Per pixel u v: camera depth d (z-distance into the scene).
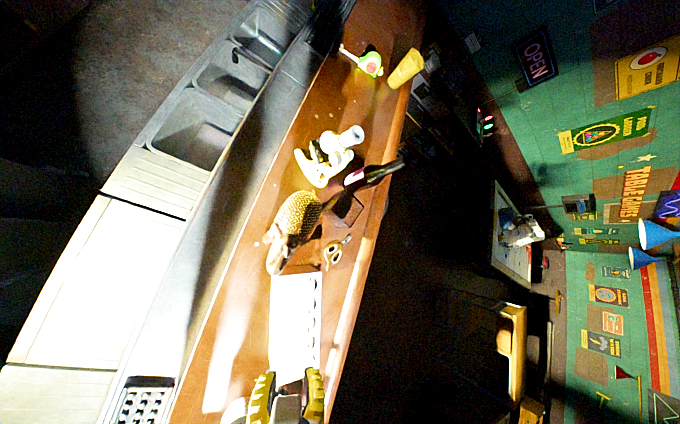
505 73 1.359
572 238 3.612
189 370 0.303
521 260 2.567
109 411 0.252
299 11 0.786
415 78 1.239
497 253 1.970
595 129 1.482
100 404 0.375
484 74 1.422
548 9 0.945
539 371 3.593
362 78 0.609
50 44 0.770
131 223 0.448
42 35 0.694
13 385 0.301
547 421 3.448
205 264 0.354
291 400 0.122
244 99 0.852
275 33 0.779
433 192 2.667
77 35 0.833
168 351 0.306
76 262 0.382
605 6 0.837
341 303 0.493
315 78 0.505
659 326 2.787
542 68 1.215
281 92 0.470
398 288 2.097
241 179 0.404
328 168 0.420
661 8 0.754
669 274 2.857
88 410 0.361
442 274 2.640
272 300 0.392
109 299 0.410
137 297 0.441
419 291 2.310
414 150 2.084
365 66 0.598
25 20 0.617
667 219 2.124
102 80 0.896
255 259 0.386
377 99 0.641
